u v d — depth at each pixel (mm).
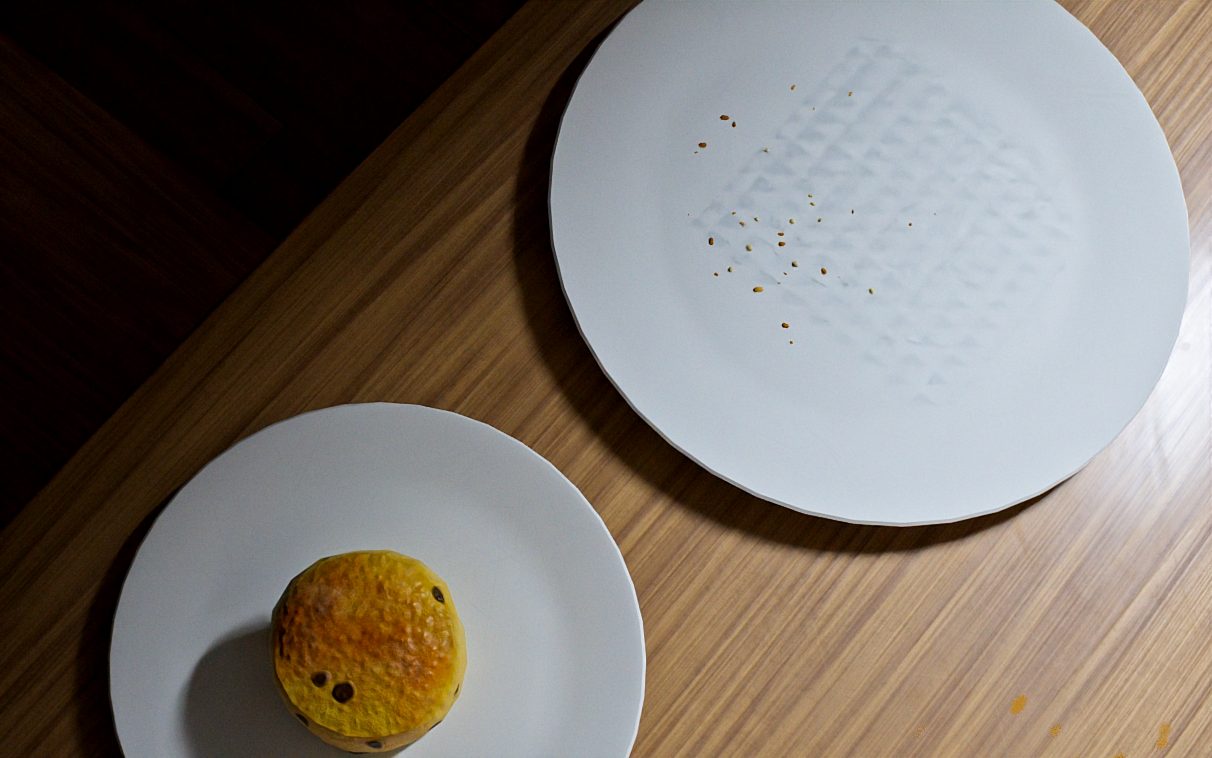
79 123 1014
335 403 658
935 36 721
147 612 611
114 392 959
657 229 682
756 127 701
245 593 623
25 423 949
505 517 637
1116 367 667
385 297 674
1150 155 698
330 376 661
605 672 616
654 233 681
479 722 613
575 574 629
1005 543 656
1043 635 644
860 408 663
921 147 703
